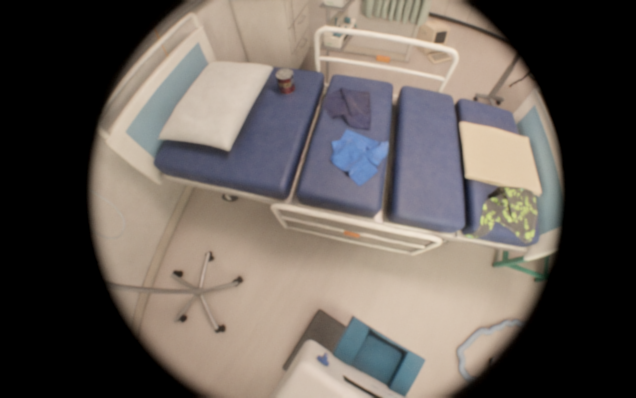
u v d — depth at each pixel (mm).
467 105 1141
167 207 1417
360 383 429
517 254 1432
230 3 1492
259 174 944
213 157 984
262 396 1086
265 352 1199
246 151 997
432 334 1234
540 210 894
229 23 1586
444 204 882
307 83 1199
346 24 1458
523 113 1097
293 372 378
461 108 1144
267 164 966
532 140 1008
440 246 1474
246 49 1895
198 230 1523
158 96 979
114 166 958
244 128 1057
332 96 1149
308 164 968
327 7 1184
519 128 1129
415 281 1377
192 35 1076
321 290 1358
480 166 942
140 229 1205
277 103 1131
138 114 889
